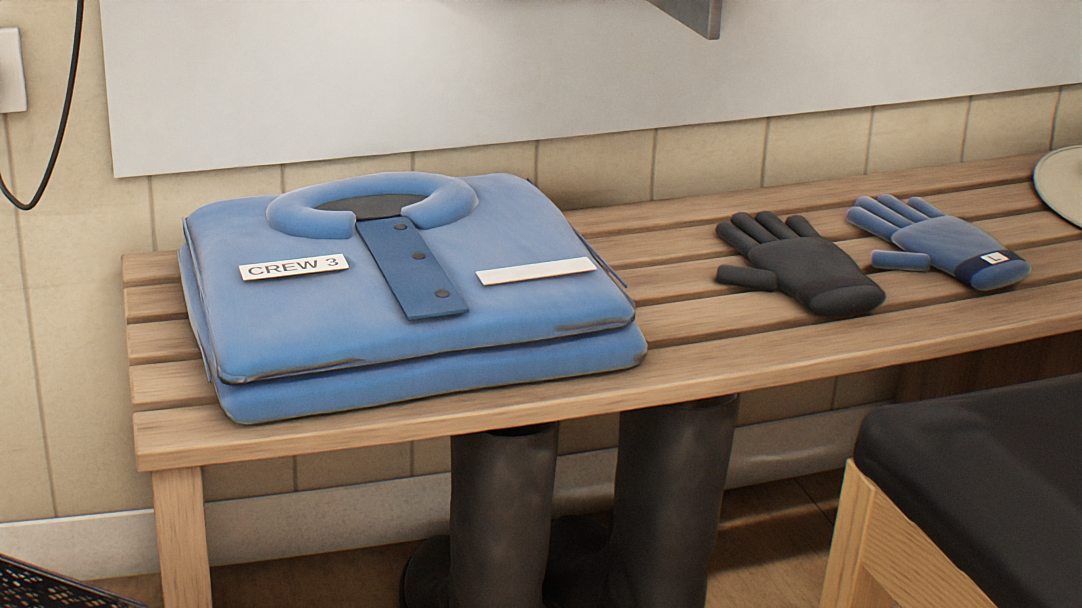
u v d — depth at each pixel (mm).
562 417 1010
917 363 1454
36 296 1297
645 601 1147
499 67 1297
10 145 1245
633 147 1361
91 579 1407
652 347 1091
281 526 1426
